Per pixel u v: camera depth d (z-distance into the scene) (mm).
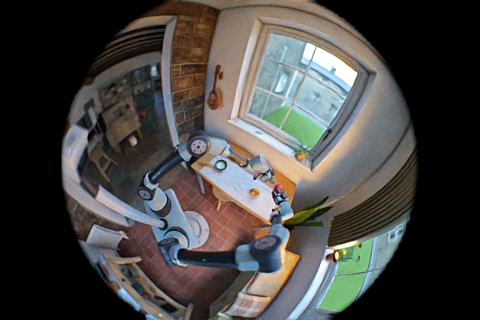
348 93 396
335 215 757
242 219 1443
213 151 500
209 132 1484
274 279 580
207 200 1510
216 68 723
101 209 372
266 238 285
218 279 798
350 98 404
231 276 861
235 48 547
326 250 535
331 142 733
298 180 1098
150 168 1556
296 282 482
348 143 539
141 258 603
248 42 465
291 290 416
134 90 2154
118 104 1649
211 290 649
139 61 1332
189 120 1148
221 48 585
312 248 739
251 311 259
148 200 475
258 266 207
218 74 759
